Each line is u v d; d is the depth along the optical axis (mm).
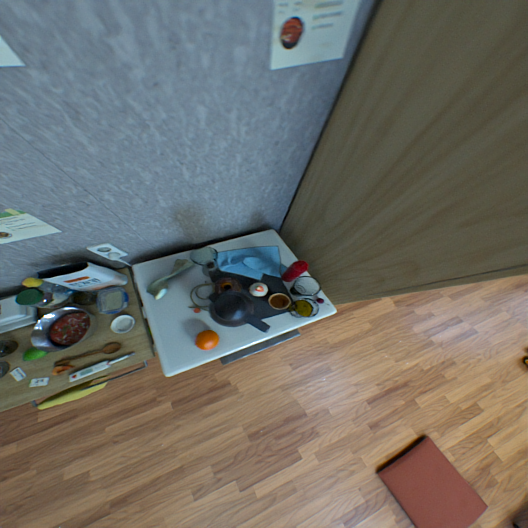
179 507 975
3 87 245
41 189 386
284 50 303
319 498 1010
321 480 1044
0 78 238
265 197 679
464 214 305
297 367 1308
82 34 227
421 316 1520
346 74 371
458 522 956
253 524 957
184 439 1104
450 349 1405
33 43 222
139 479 1018
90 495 984
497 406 1243
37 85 253
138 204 511
